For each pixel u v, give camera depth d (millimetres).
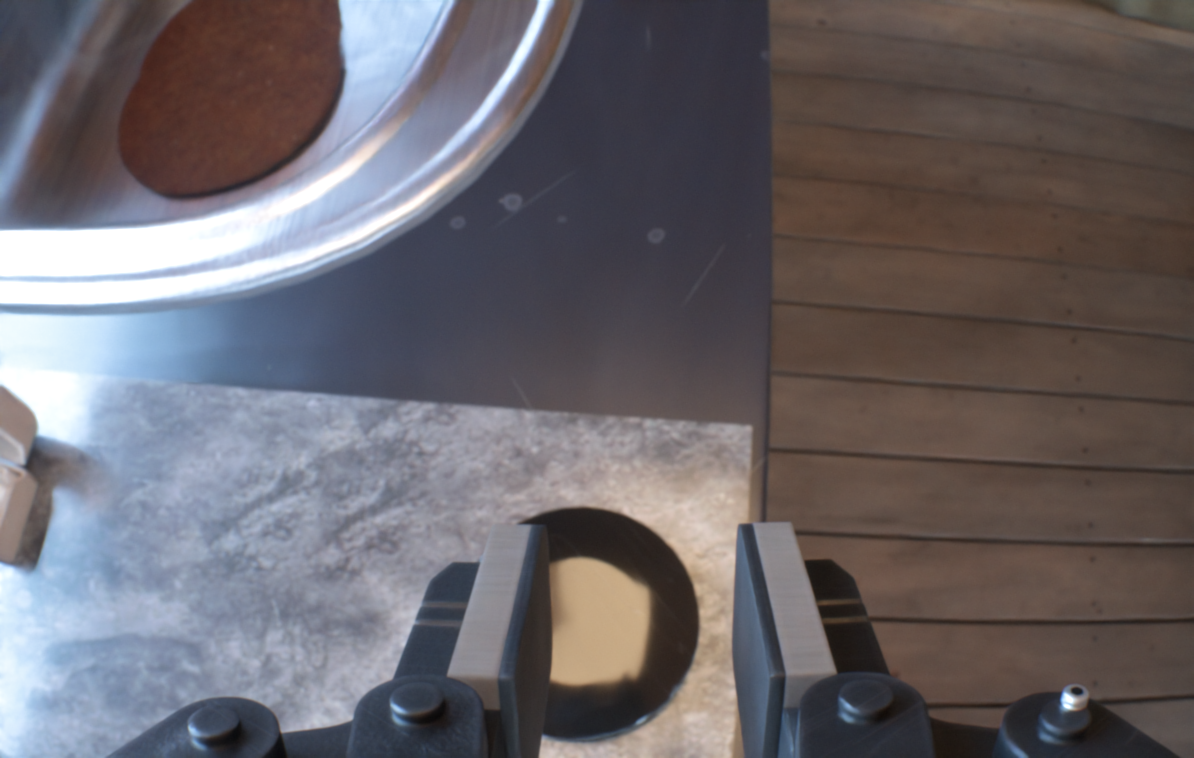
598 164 363
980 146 1497
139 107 583
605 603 283
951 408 1308
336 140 563
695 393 322
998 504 1245
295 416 324
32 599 299
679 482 308
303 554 303
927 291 1387
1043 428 1287
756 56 383
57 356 342
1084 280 1383
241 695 284
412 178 361
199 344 340
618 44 389
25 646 292
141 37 620
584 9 399
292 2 618
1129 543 1216
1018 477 1259
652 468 310
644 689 273
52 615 296
